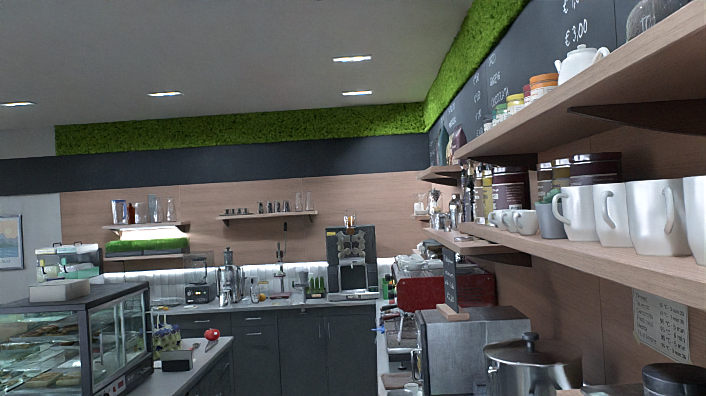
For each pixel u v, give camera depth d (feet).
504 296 7.967
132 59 10.551
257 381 15.126
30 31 8.676
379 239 16.941
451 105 11.854
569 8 4.772
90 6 7.798
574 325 5.154
